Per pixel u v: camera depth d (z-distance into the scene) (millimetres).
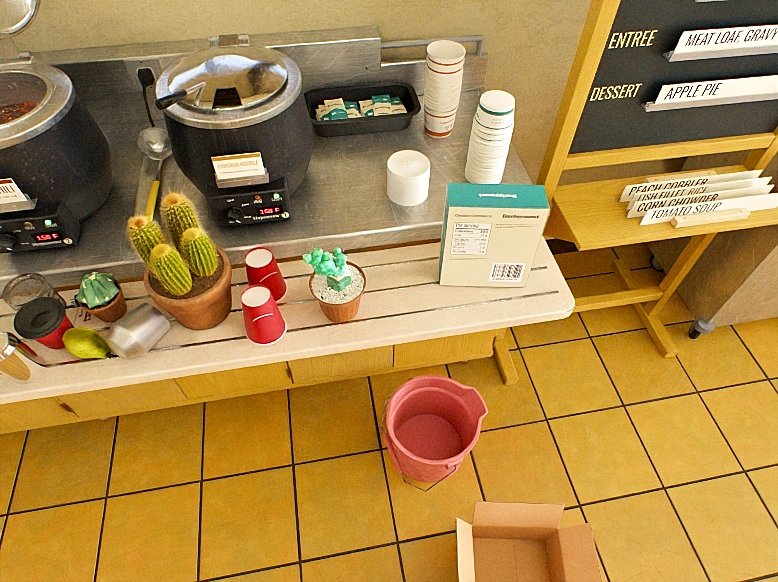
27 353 985
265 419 1875
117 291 1077
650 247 2238
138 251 960
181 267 956
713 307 1916
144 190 1289
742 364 2046
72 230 1132
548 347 2081
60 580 1549
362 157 1383
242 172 1082
